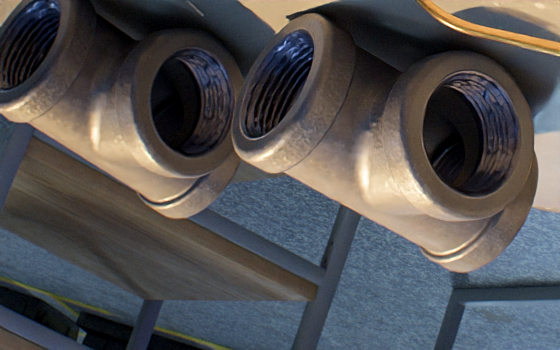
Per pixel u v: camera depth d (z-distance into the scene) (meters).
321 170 0.340
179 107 0.422
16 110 0.368
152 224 1.789
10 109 0.368
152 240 1.868
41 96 0.366
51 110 0.372
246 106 0.353
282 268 1.868
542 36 0.327
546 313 2.605
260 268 1.848
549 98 0.356
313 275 1.887
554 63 0.338
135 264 2.040
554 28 0.322
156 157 0.367
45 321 4.281
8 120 2.586
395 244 2.495
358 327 3.177
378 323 3.080
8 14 0.424
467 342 2.992
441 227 0.354
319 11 0.350
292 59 0.357
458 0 0.323
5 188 1.653
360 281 2.800
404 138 0.323
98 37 0.377
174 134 0.427
